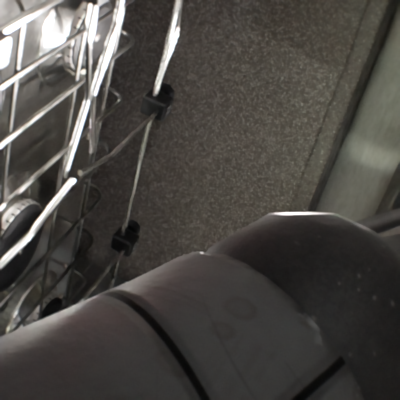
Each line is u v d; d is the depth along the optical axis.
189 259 0.068
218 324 0.057
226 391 0.052
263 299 0.061
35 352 0.053
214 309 0.059
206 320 0.058
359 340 0.064
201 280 0.063
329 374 0.058
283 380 0.055
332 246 0.067
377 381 0.063
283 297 0.062
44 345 0.054
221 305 0.060
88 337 0.055
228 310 0.059
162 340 0.055
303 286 0.064
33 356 0.053
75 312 0.060
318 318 0.063
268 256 0.067
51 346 0.054
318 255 0.066
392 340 0.065
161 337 0.055
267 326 0.059
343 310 0.064
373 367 0.063
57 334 0.056
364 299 0.065
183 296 0.060
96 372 0.051
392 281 0.067
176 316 0.058
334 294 0.064
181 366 0.053
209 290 0.061
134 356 0.053
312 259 0.066
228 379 0.053
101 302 0.061
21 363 0.052
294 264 0.066
